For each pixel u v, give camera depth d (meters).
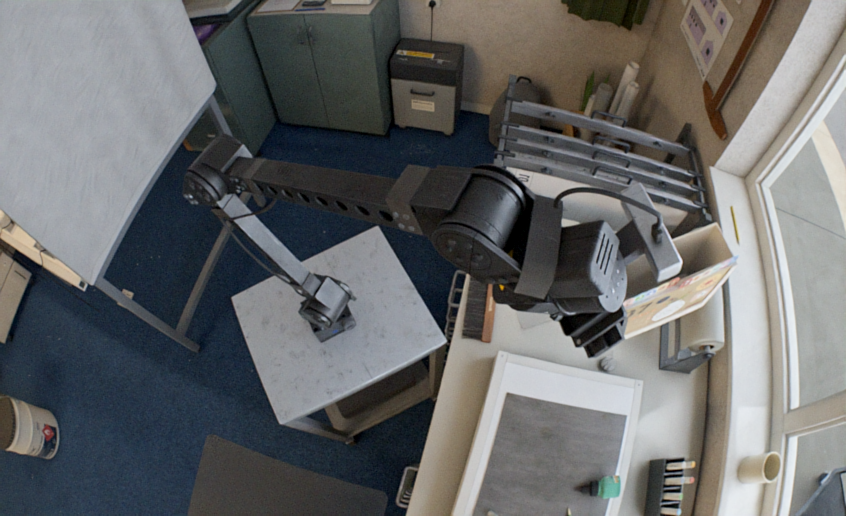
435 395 1.618
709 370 0.901
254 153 2.363
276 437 1.669
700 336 0.765
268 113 2.394
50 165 0.806
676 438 0.813
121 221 1.173
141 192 1.266
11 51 0.541
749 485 0.623
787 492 0.553
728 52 0.942
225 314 1.955
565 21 1.826
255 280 2.044
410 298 1.010
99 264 1.115
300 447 1.651
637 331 0.538
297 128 2.553
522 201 0.342
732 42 0.909
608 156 1.170
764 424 0.689
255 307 1.004
